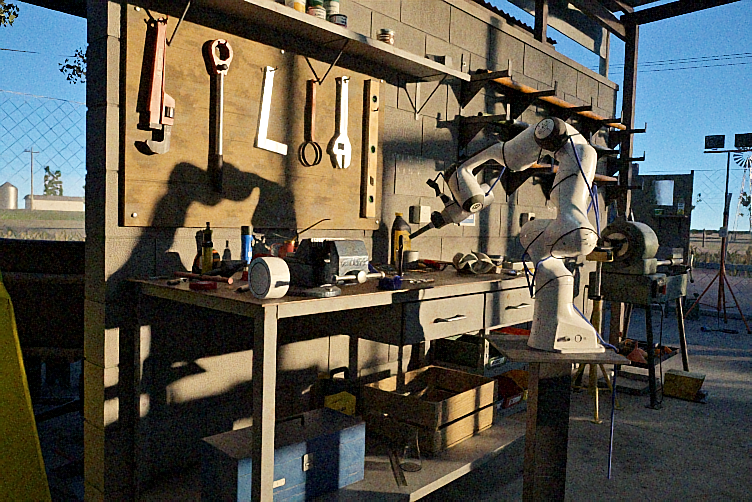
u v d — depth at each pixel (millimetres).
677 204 7629
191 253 2029
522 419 3324
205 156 2025
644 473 2638
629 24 4806
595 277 3811
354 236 2634
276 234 2209
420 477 2062
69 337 2689
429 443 2265
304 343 2443
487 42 3344
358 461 2009
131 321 1883
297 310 1517
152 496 1854
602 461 2761
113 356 1846
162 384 1978
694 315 7189
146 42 1843
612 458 2800
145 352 1865
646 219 7885
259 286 1513
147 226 1886
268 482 1478
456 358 3058
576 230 1685
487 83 3368
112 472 1867
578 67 4243
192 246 2030
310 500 1866
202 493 1820
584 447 2930
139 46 1827
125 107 1809
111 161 1804
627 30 4803
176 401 2021
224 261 1877
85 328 1914
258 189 2199
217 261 1944
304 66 2328
